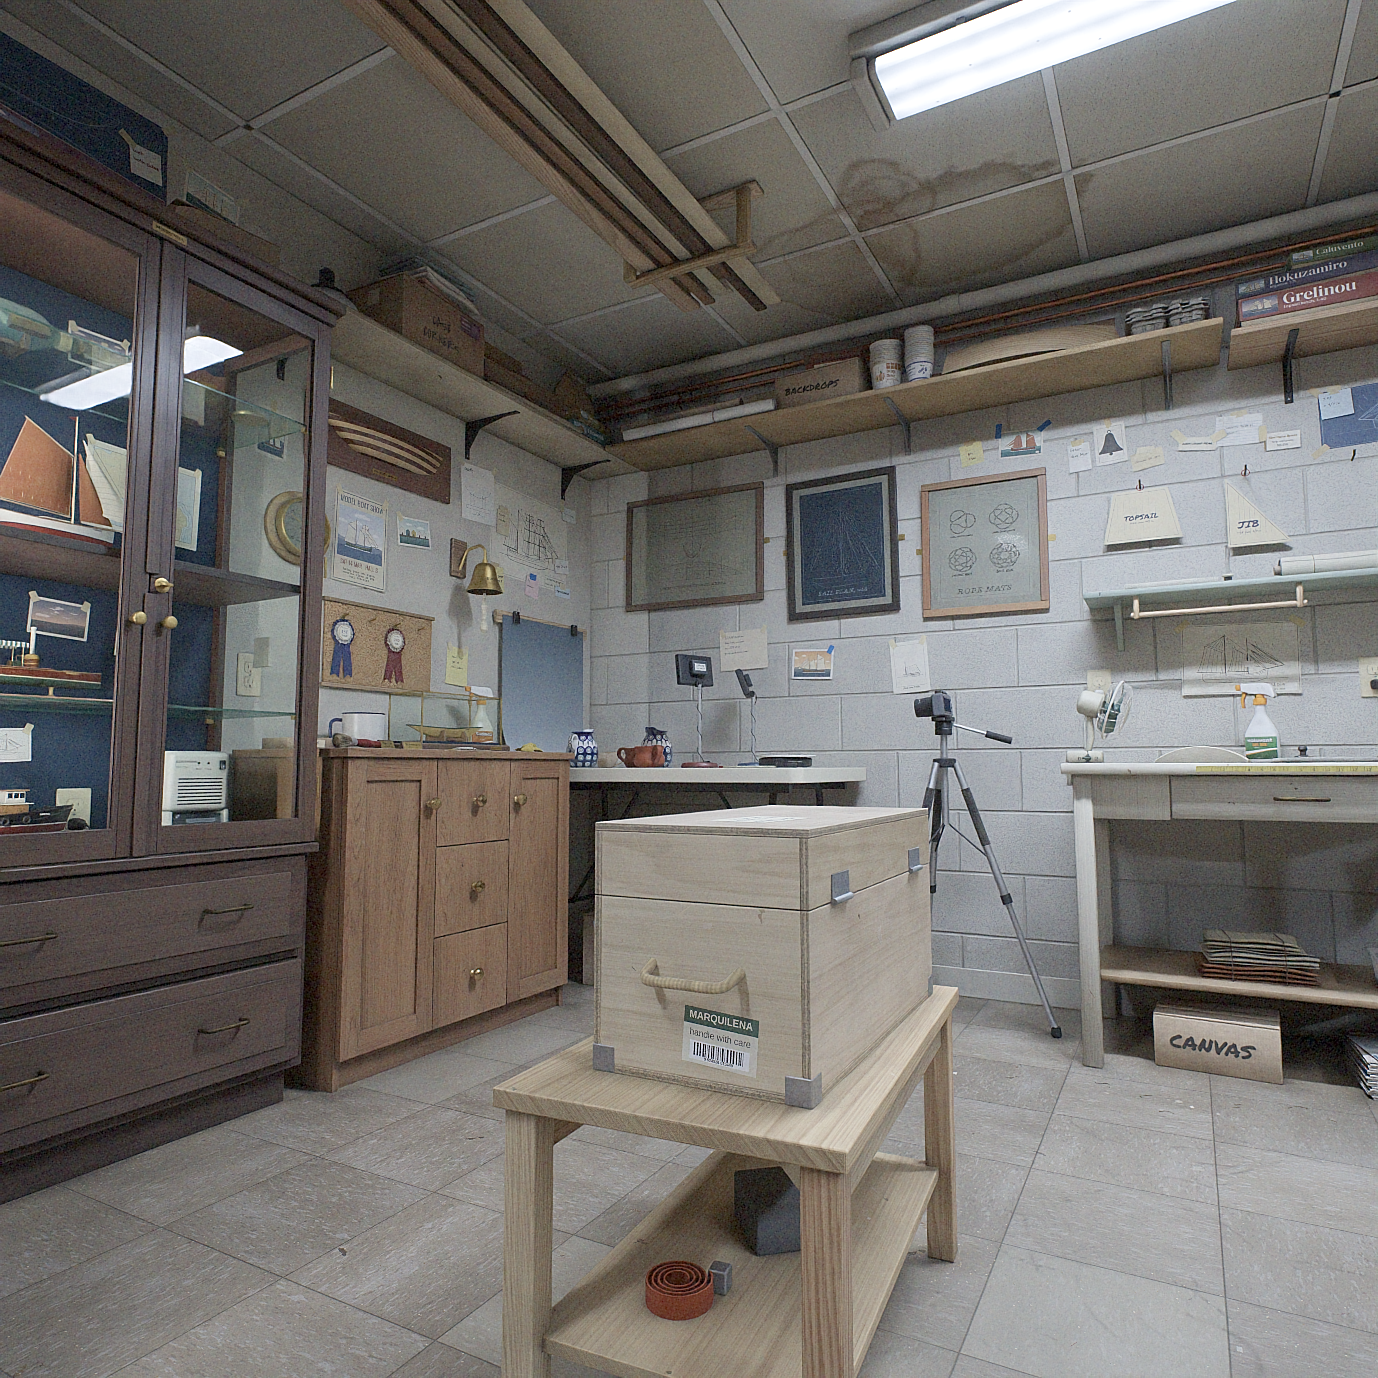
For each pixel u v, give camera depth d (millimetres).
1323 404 2597
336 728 2645
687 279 2738
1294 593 2602
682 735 3548
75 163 1655
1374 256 2360
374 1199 1568
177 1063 1776
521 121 2068
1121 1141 1805
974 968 2952
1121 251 2883
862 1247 1153
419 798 2338
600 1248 1407
